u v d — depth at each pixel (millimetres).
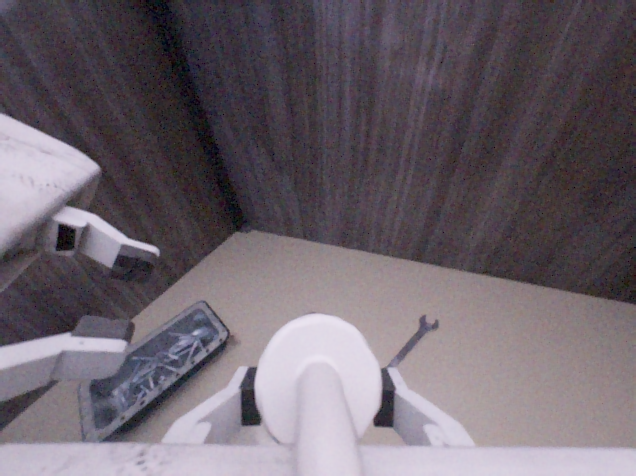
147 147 702
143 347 592
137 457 58
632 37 377
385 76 543
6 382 64
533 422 449
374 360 84
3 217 83
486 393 495
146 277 125
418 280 769
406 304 697
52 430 519
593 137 464
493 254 702
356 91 587
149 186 728
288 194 897
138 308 766
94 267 635
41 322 557
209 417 81
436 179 637
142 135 684
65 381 608
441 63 490
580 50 406
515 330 599
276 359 83
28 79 474
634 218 515
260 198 976
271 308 735
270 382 80
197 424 75
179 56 713
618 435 422
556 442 423
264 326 684
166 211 794
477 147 554
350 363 83
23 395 552
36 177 106
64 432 513
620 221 528
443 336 605
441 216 696
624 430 427
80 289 615
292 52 592
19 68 462
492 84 477
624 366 510
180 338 601
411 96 546
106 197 631
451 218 688
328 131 680
